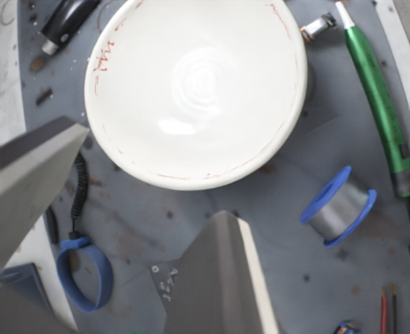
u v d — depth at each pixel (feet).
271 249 0.906
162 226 0.997
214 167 0.805
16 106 1.173
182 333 0.192
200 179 0.777
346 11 0.814
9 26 1.188
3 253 0.176
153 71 0.919
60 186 0.269
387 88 0.760
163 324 1.014
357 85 0.820
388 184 0.806
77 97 1.070
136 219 1.021
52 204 1.120
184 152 0.865
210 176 0.779
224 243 0.229
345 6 0.813
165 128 0.905
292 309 0.893
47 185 0.215
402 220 0.796
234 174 0.742
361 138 0.824
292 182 0.883
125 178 1.026
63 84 1.087
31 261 1.184
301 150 0.873
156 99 0.923
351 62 0.821
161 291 1.003
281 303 0.902
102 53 0.833
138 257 1.026
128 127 0.874
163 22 0.867
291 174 0.883
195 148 0.868
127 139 0.855
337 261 0.853
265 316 0.167
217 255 0.218
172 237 0.989
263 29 0.775
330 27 0.831
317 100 0.855
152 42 0.892
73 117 1.077
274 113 0.773
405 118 0.784
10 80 1.183
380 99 0.748
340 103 0.837
